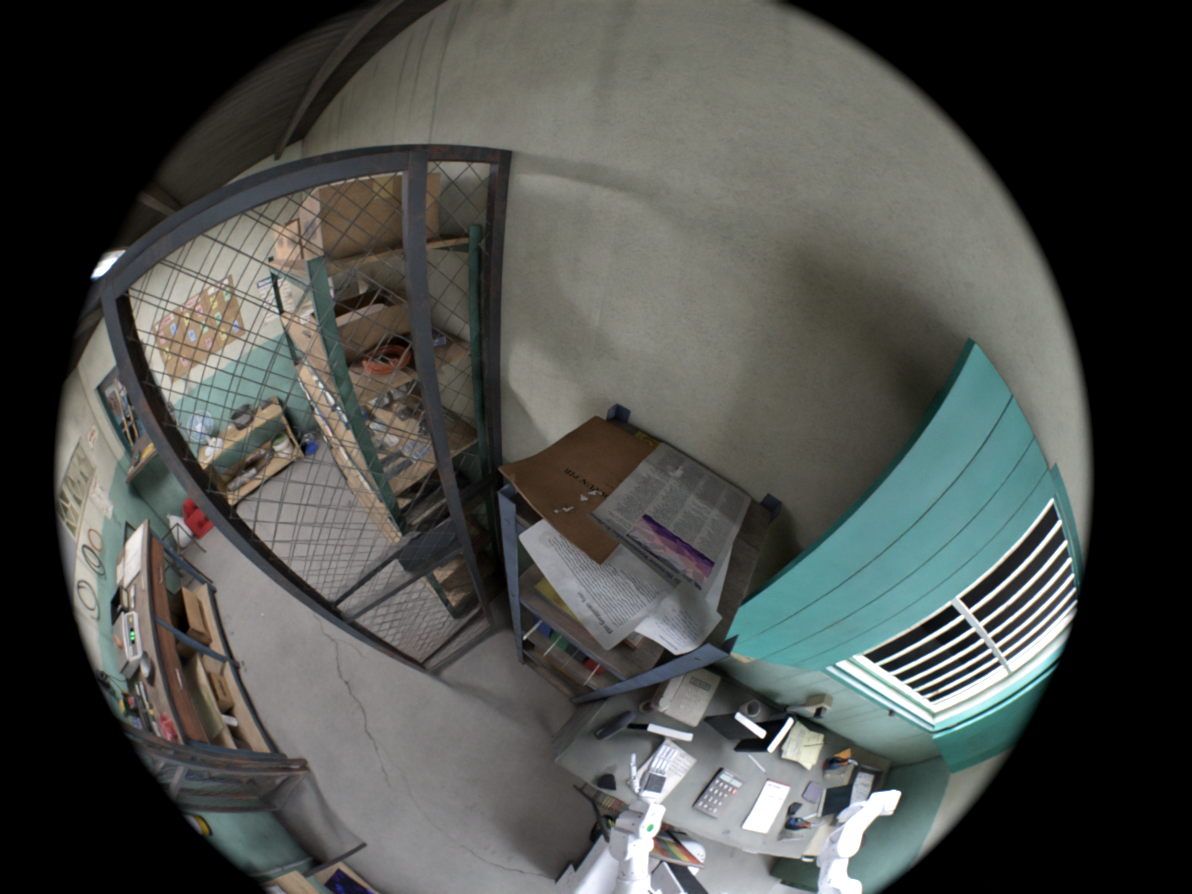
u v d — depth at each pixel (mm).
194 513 1339
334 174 189
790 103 137
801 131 166
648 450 609
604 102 280
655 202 379
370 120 490
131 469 652
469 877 582
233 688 804
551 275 584
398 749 1079
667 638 391
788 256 314
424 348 482
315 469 2235
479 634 1603
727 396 509
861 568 352
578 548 445
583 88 269
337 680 1243
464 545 956
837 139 139
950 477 200
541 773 1144
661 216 390
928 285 181
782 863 506
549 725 1344
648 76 208
